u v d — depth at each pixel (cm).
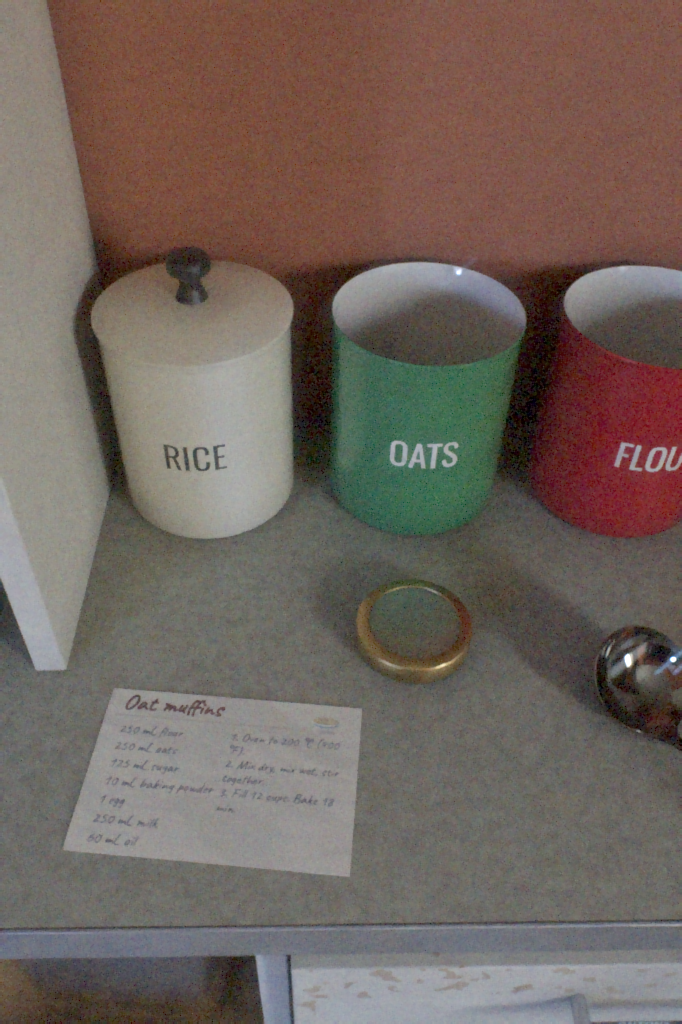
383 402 54.0
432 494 58.6
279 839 45.6
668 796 47.8
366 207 58.4
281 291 56.3
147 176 56.7
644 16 50.6
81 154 55.6
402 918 42.9
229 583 58.3
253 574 58.9
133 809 46.6
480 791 47.8
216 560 59.7
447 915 43.0
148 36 50.9
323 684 52.6
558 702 52.0
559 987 49.9
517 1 49.9
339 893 43.7
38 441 47.6
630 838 46.0
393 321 62.9
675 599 57.9
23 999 75.2
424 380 52.0
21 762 48.6
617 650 52.2
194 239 59.8
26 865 44.5
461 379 52.2
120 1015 74.4
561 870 44.7
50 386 49.8
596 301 61.4
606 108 54.2
